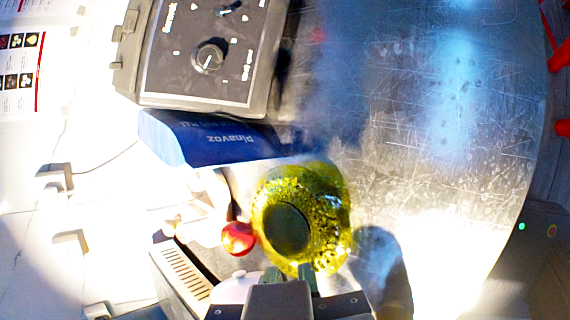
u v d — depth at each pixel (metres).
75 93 0.347
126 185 0.512
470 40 0.152
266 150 0.314
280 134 0.327
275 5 0.257
